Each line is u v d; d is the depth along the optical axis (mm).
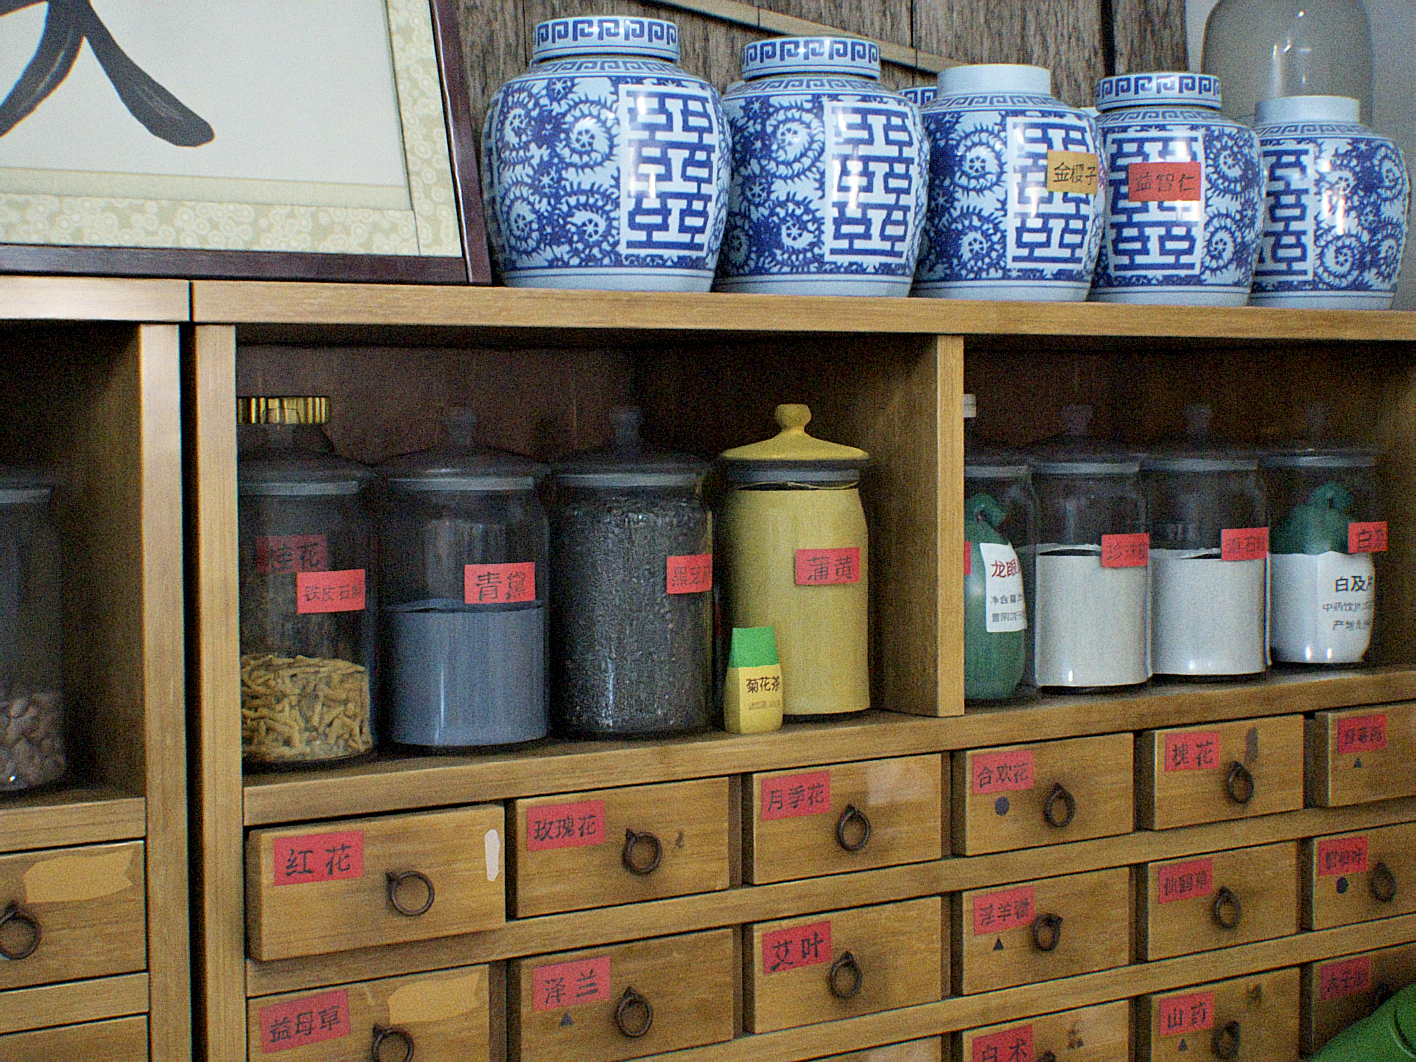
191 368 1568
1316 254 2192
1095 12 2539
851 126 1865
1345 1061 2099
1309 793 2172
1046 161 1973
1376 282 2213
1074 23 2520
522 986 1710
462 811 1659
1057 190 1979
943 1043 1952
